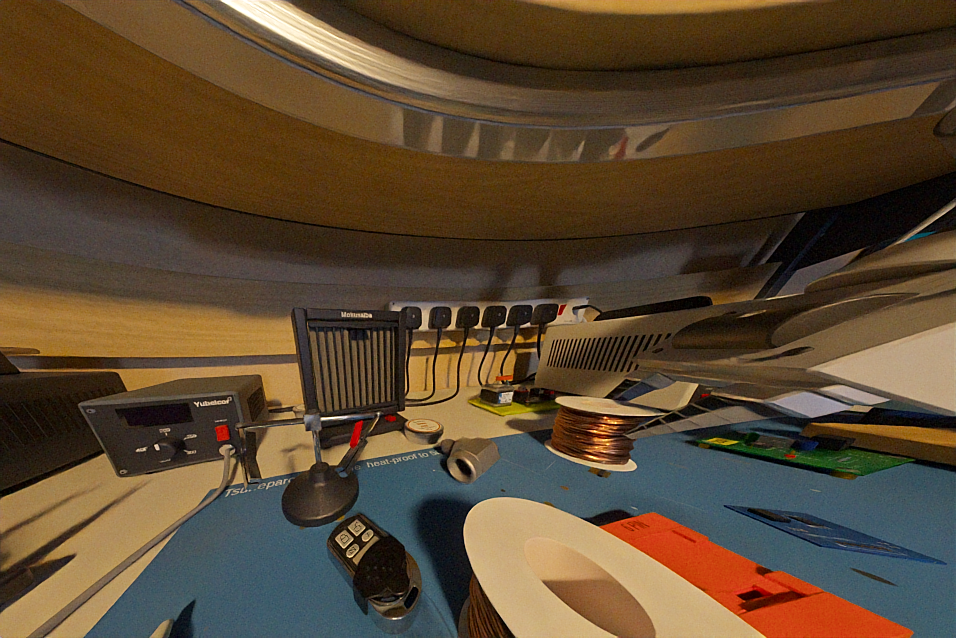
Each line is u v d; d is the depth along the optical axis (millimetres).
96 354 374
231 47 171
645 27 211
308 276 447
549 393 414
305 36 169
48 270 344
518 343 639
